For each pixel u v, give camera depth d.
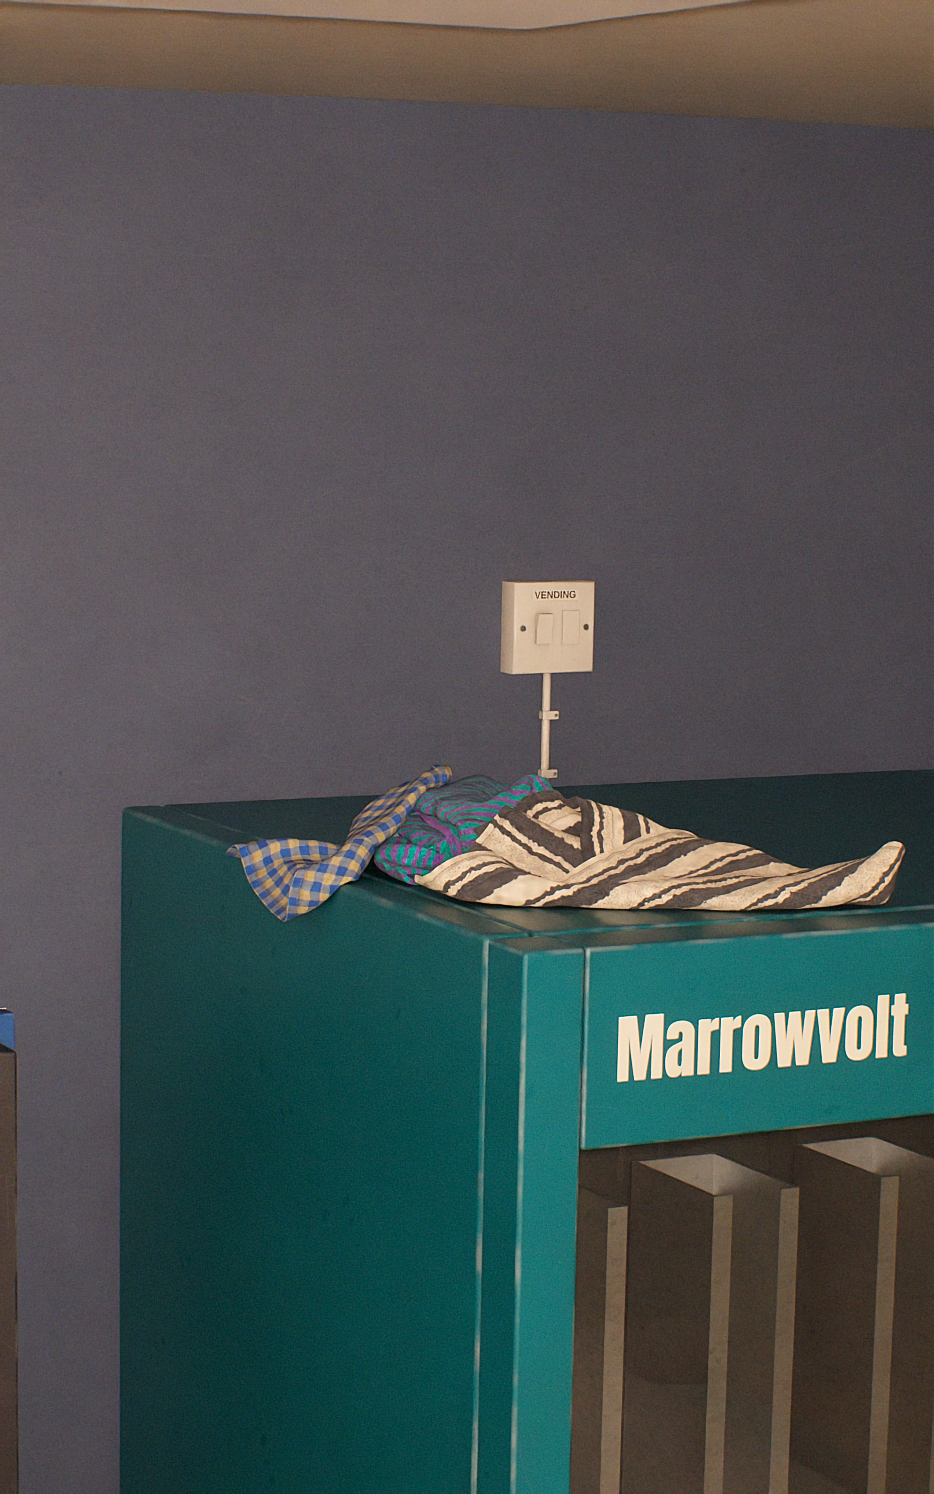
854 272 3.535
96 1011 3.260
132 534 3.224
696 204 3.446
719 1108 2.613
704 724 3.515
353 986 2.783
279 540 3.289
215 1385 3.066
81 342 3.181
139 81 3.078
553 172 3.373
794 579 3.543
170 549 3.242
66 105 3.149
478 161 3.337
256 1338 2.981
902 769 3.626
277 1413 2.948
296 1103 2.889
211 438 3.248
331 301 3.286
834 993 2.647
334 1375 2.842
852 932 2.648
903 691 3.616
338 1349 2.833
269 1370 2.959
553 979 2.538
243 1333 3.006
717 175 3.453
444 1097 2.646
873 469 3.571
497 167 3.346
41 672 3.199
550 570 3.419
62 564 3.197
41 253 3.155
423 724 3.377
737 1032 2.612
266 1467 2.973
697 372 3.467
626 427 3.439
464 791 2.876
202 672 3.270
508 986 2.548
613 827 2.802
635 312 3.429
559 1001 2.542
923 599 3.615
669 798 3.340
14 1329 2.529
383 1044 2.737
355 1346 2.804
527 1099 2.539
